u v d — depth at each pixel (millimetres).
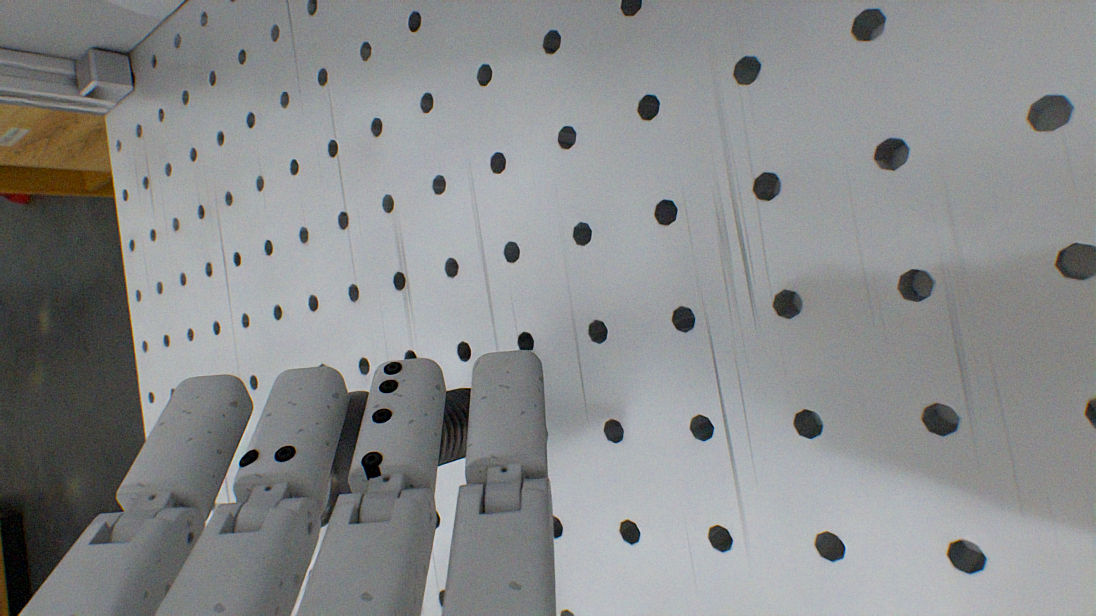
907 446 142
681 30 167
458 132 215
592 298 188
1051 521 128
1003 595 133
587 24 184
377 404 134
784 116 153
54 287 2568
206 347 324
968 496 136
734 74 161
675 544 177
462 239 217
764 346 159
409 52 227
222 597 100
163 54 333
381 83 236
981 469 134
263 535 110
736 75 161
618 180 181
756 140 158
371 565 103
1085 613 126
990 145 130
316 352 269
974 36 131
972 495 136
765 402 160
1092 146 121
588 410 191
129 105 359
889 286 142
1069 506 126
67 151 1500
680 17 167
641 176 176
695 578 174
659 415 177
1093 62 121
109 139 377
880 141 142
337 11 249
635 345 180
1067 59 123
